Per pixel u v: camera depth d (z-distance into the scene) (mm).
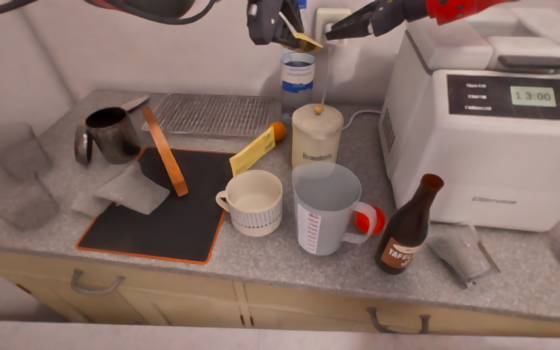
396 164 609
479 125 420
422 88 491
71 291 762
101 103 930
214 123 810
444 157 457
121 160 712
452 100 433
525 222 522
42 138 802
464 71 446
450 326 565
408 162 532
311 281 496
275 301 597
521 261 516
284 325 721
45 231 580
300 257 529
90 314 900
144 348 431
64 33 874
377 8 431
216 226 578
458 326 560
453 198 509
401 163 571
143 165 711
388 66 811
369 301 535
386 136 687
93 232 573
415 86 520
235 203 604
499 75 439
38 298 824
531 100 422
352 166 699
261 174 585
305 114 606
